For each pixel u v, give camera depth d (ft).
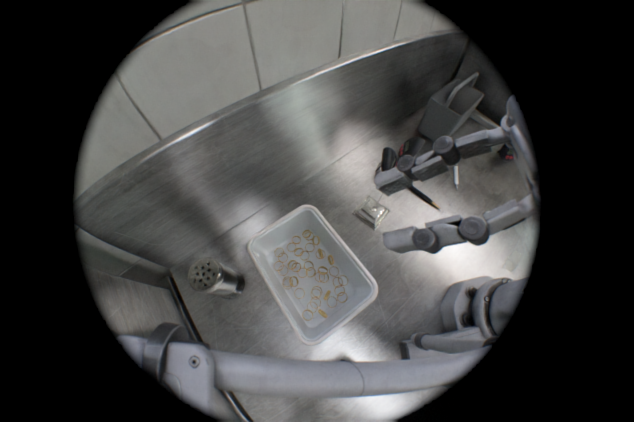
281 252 1.409
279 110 1.011
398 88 1.571
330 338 1.154
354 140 1.741
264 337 1.162
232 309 1.241
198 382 0.244
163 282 1.332
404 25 1.167
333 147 1.604
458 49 1.710
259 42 0.768
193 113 0.815
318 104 1.153
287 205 1.595
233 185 1.190
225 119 0.858
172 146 0.785
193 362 0.257
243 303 1.258
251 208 1.485
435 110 1.686
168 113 0.746
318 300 1.256
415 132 1.968
